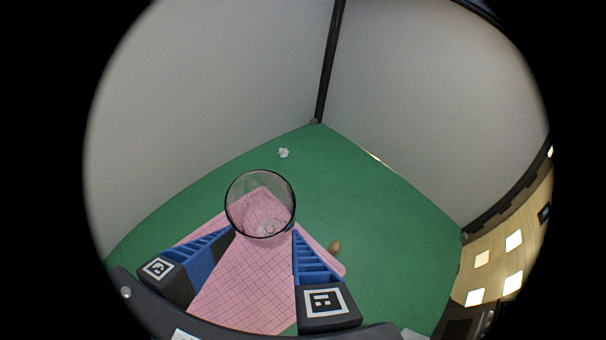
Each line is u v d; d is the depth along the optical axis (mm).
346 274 394
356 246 465
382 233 507
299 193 581
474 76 246
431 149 545
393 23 349
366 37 470
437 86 394
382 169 750
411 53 391
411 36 341
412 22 293
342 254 441
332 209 554
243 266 358
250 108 554
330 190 613
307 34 476
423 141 560
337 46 589
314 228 493
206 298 243
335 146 815
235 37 301
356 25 454
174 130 335
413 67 423
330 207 559
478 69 214
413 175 676
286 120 768
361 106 706
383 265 420
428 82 414
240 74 419
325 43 576
